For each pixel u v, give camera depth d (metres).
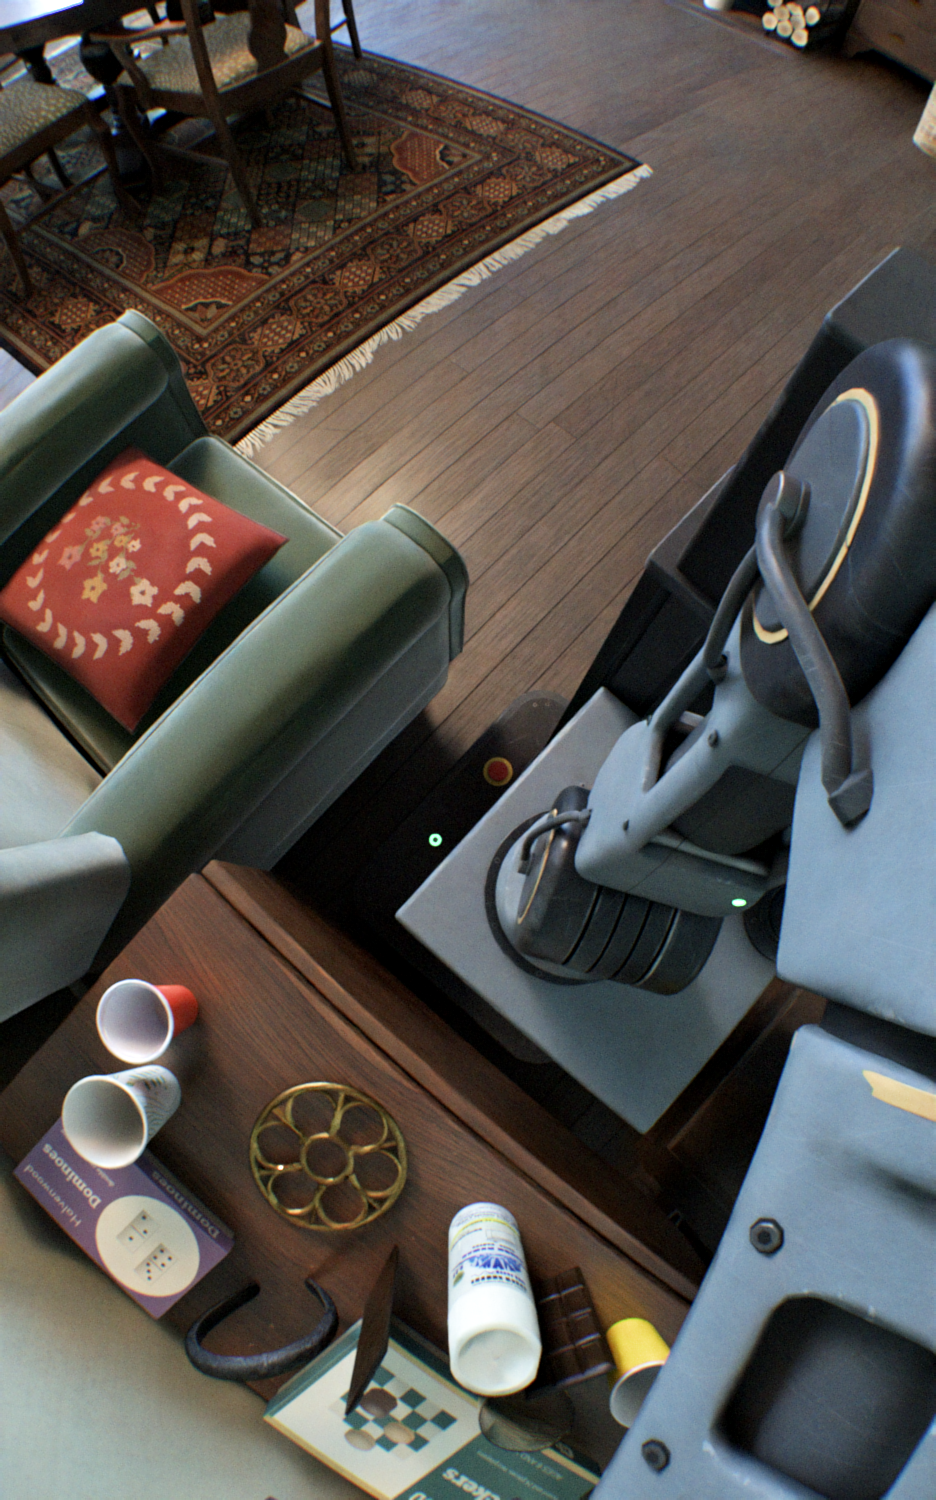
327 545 1.027
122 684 0.892
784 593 0.125
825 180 1.784
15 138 1.225
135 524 0.910
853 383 0.132
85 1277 0.558
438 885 0.599
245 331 1.598
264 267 1.644
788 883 0.135
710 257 1.676
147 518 0.914
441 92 1.826
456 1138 0.596
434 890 0.598
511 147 1.755
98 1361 0.475
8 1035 0.799
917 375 0.103
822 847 0.124
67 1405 0.406
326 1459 0.489
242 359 1.579
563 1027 0.579
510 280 1.640
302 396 1.563
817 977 0.109
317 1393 0.504
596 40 1.943
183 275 1.643
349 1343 0.518
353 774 1.191
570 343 1.598
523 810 0.610
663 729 0.297
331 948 0.760
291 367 1.572
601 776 0.366
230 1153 0.590
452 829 1.129
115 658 0.883
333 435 1.541
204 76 1.179
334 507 1.505
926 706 0.100
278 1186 0.585
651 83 1.876
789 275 1.673
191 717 0.769
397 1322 0.554
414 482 1.517
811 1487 0.073
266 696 0.770
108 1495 0.352
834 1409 0.077
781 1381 0.086
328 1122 0.597
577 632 1.455
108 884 0.692
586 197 1.714
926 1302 0.070
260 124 1.792
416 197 1.700
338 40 1.930
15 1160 0.623
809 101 1.901
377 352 1.588
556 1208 0.585
